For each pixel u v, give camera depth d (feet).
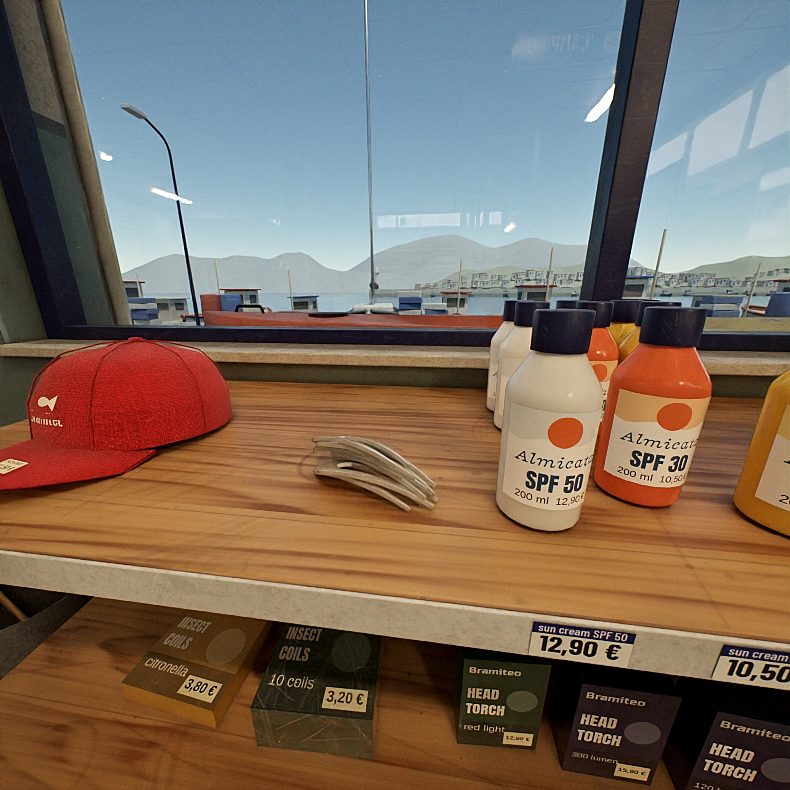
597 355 1.158
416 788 1.116
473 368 1.831
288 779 1.138
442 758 1.188
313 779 1.138
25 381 2.386
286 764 1.174
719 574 0.660
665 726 1.037
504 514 0.841
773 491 0.753
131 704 1.347
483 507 0.868
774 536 0.762
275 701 1.178
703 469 1.049
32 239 2.345
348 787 1.119
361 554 0.714
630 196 1.795
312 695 1.195
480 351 1.950
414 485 0.910
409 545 0.739
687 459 0.810
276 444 1.234
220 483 0.983
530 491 0.748
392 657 1.517
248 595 0.663
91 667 1.481
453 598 0.612
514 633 0.598
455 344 2.149
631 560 0.695
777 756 0.966
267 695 1.196
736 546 0.732
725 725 0.972
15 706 1.343
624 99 1.696
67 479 0.936
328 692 1.204
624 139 1.728
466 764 1.172
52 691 1.393
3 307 2.299
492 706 1.158
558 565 0.683
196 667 1.385
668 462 0.805
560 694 1.193
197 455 1.153
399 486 0.863
